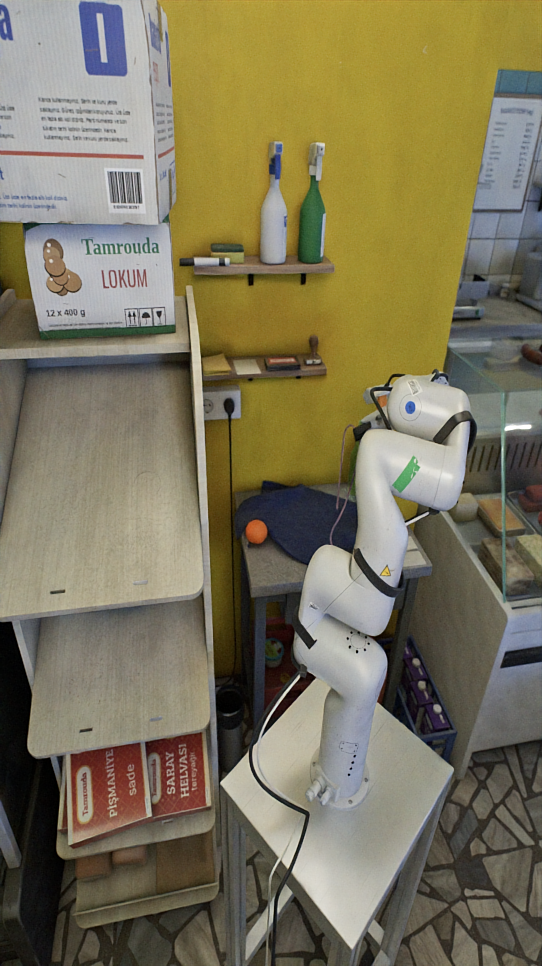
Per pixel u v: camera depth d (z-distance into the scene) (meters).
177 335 1.088
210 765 1.459
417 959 1.512
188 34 1.225
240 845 1.090
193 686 1.252
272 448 1.782
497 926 1.580
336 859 0.904
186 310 1.229
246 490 1.841
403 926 1.309
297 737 1.080
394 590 0.779
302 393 1.708
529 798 1.886
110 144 0.798
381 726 1.105
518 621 1.598
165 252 1.020
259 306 1.550
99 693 1.223
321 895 0.861
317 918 0.869
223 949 1.516
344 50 1.297
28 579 1.012
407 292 1.616
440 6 1.292
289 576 1.501
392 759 1.049
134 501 1.133
